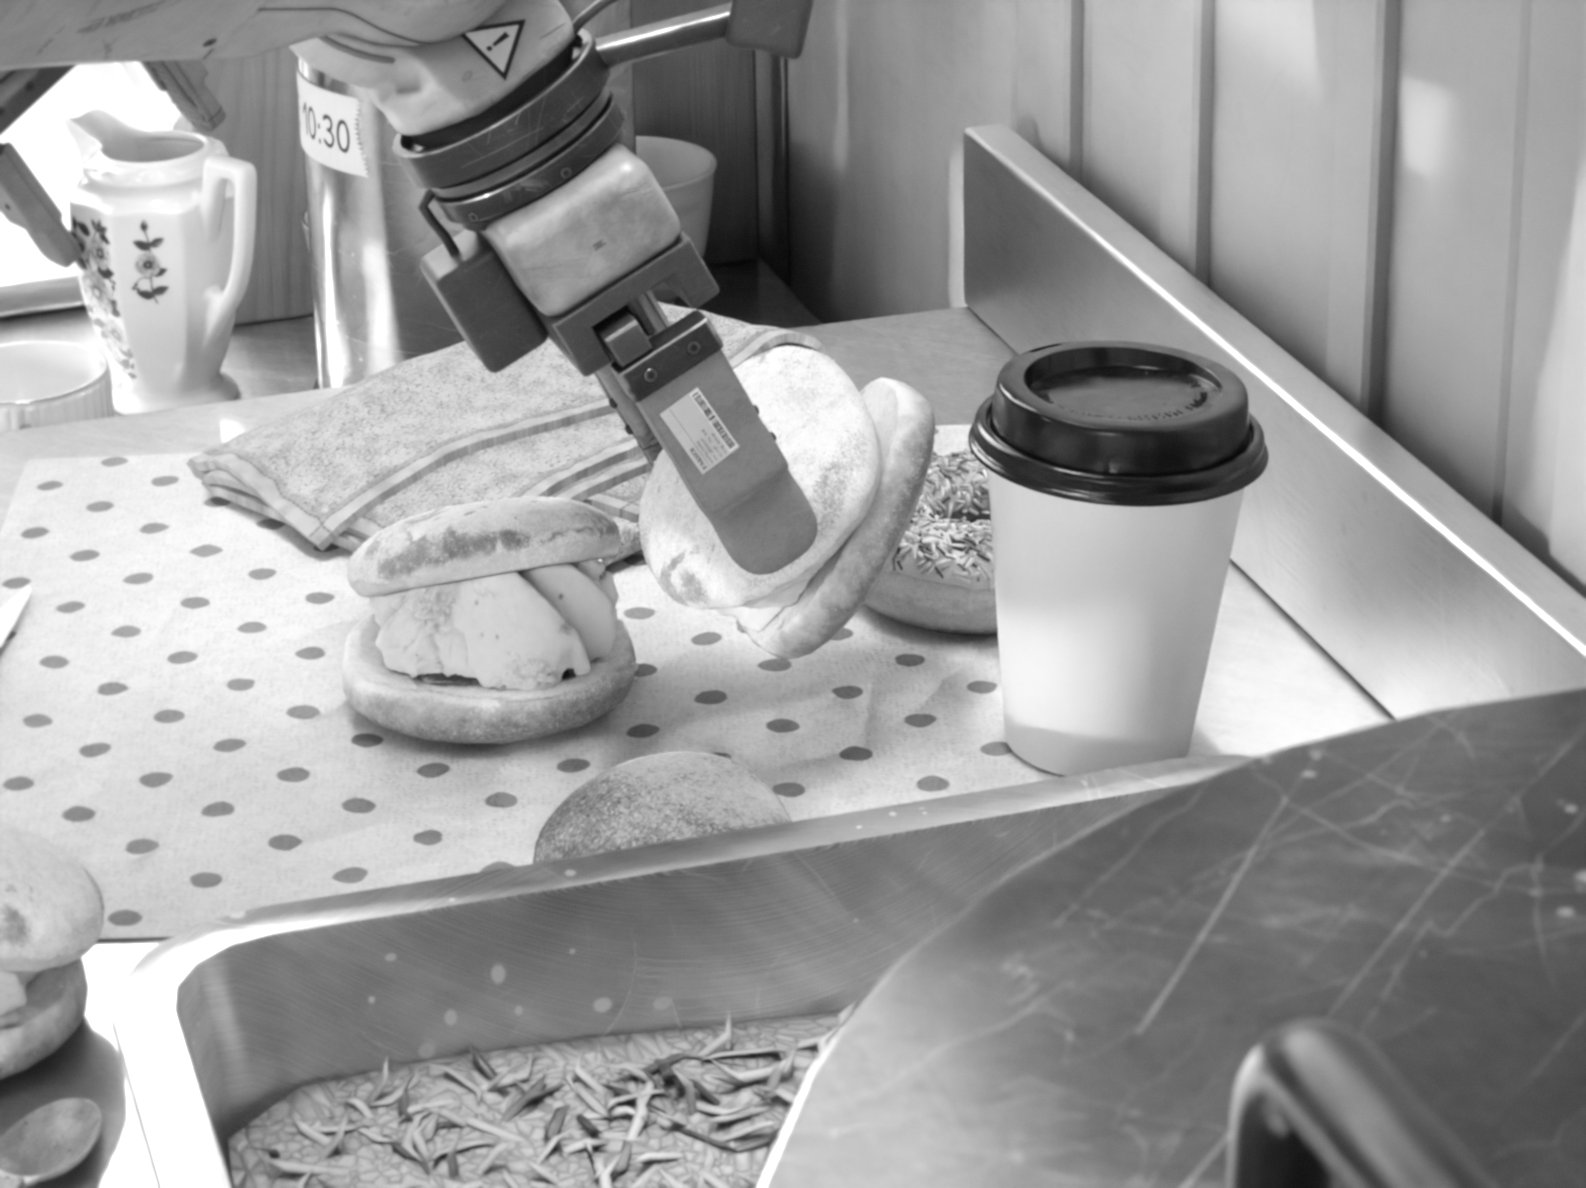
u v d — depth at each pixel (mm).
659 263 1073
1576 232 1070
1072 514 1106
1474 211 1149
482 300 1093
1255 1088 382
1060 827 931
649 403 1076
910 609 1241
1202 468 1103
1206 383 1138
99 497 1374
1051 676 1139
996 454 1114
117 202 1664
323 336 1624
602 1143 866
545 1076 891
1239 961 454
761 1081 894
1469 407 1174
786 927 916
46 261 1922
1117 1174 412
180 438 1430
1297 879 473
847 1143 419
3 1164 949
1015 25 1534
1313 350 1287
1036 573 1124
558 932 898
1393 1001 445
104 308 1692
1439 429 1198
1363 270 1219
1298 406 1231
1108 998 447
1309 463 1226
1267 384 1252
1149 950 457
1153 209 1413
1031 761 1161
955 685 1217
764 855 909
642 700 1210
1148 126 1405
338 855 1115
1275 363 1266
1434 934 459
